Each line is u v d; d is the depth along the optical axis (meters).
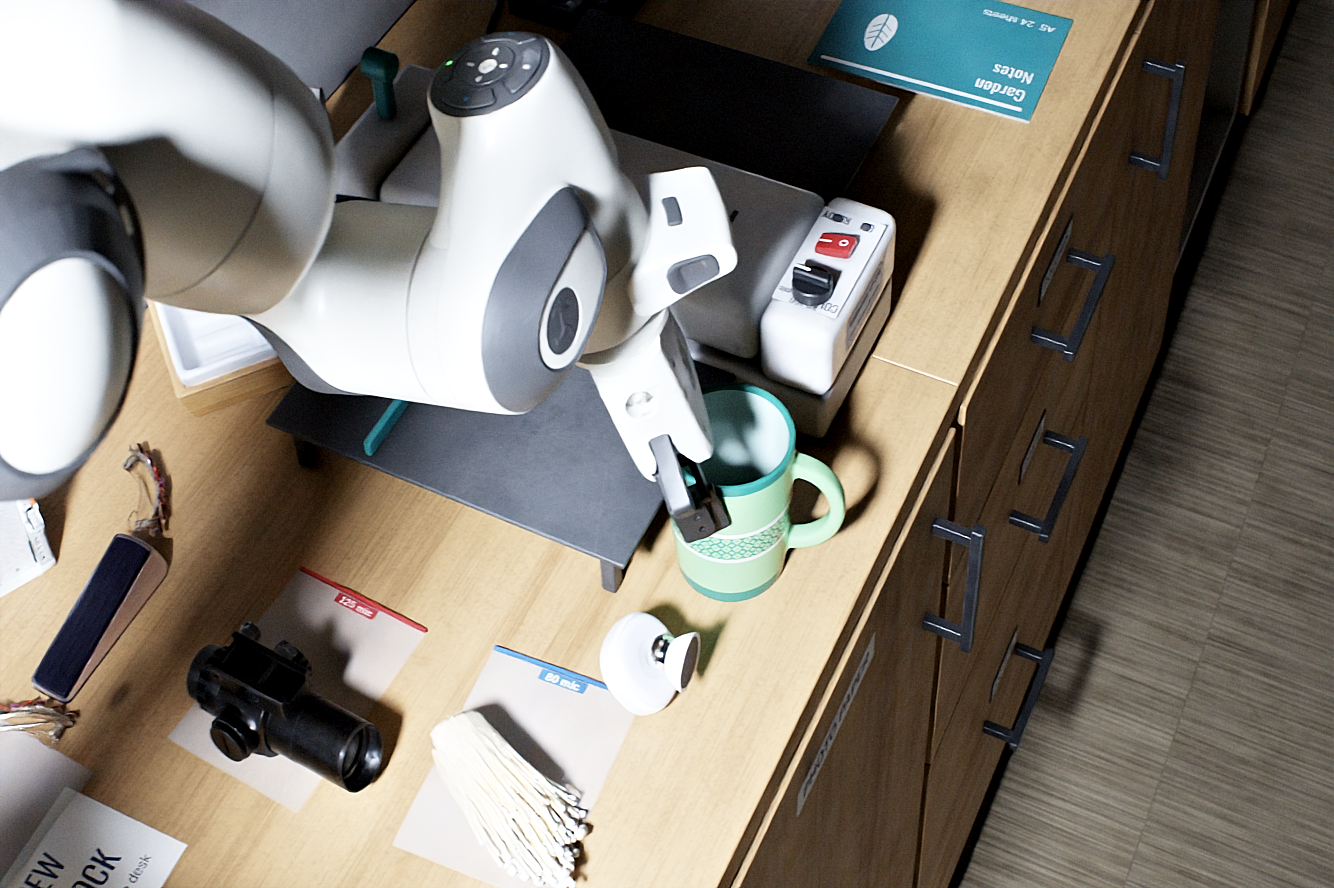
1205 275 2.861
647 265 1.091
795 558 1.345
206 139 0.740
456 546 1.363
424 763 1.245
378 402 1.392
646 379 1.139
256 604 1.335
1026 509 1.891
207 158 0.742
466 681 1.286
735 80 1.626
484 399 1.000
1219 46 2.869
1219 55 2.878
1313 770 2.292
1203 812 2.262
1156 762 2.310
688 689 1.276
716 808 1.215
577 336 1.019
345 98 1.703
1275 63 3.193
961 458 1.510
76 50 0.695
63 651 1.296
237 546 1.370
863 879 1.612
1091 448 2.228
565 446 1.358
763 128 1.583
